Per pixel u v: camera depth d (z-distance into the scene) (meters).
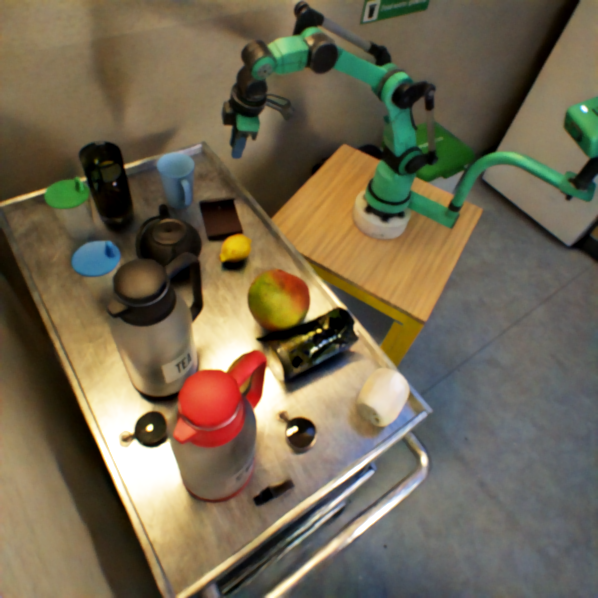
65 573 0.455
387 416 0.701
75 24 0.914
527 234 2.373
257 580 1.333
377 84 0.815
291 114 0.729
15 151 1.020
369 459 0.686
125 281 0.544
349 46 1.406
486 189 2.555
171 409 0.715
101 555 0.662
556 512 1.553
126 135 1.160
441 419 1.701
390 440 0.706
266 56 0.631
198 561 0.601
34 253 0.859
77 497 0.702
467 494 1.551
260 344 0.803
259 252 0.928
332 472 0.688
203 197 1.002
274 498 0.657
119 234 0.911
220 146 1.378
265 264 0.911
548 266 2.252
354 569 1.380
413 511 1.498
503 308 2.056
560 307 2.102
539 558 1.461
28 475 0.501
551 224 2.315
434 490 1.546
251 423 0.540
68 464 0.768
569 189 0.835
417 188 1.259
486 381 1.821
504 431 1.704
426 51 1.651
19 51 0.889
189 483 0.592
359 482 1.011
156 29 1.017
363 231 1.126
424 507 1.510
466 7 1.611
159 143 1.237
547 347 1.958
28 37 0.881
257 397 0.649
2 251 1.181
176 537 0.614
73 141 1.086
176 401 0.724
